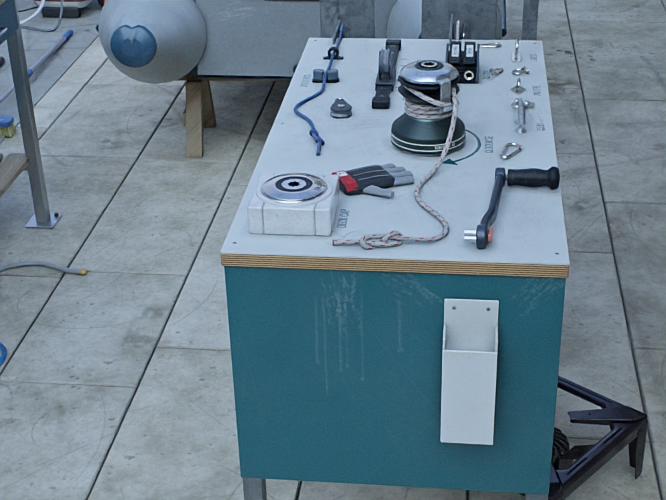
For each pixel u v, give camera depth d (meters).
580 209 4.073
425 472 2.264
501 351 2.112
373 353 2.146
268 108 4.979
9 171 3.864
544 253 2.041
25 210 4.175
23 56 3.806
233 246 2.092
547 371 2.121
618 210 4.059
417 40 3.068
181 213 4.124
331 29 3.291
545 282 2.035
